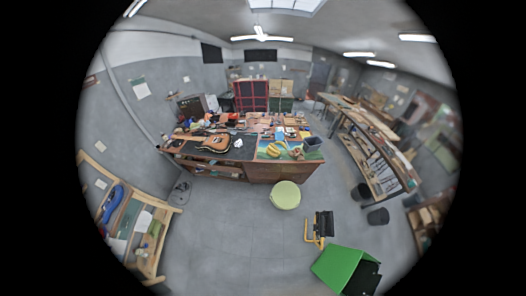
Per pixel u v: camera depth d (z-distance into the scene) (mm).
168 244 441
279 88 2510
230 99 2349
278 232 846
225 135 1004
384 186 1063
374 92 2452
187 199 1026
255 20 1134
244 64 3325
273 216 1006
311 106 3884
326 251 559
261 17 1028
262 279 390
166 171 1027
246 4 615
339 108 1750
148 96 658
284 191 963
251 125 1252
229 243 699
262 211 1055
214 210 995
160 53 589
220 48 2046
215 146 865
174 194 1024
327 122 2861
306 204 1112
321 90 4318
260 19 1103
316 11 669
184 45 929
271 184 1365
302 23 1142
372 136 994
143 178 607
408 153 1149
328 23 898
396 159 641
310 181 1387
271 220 966
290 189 979
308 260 542
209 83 2075
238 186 1315
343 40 1372
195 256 466
